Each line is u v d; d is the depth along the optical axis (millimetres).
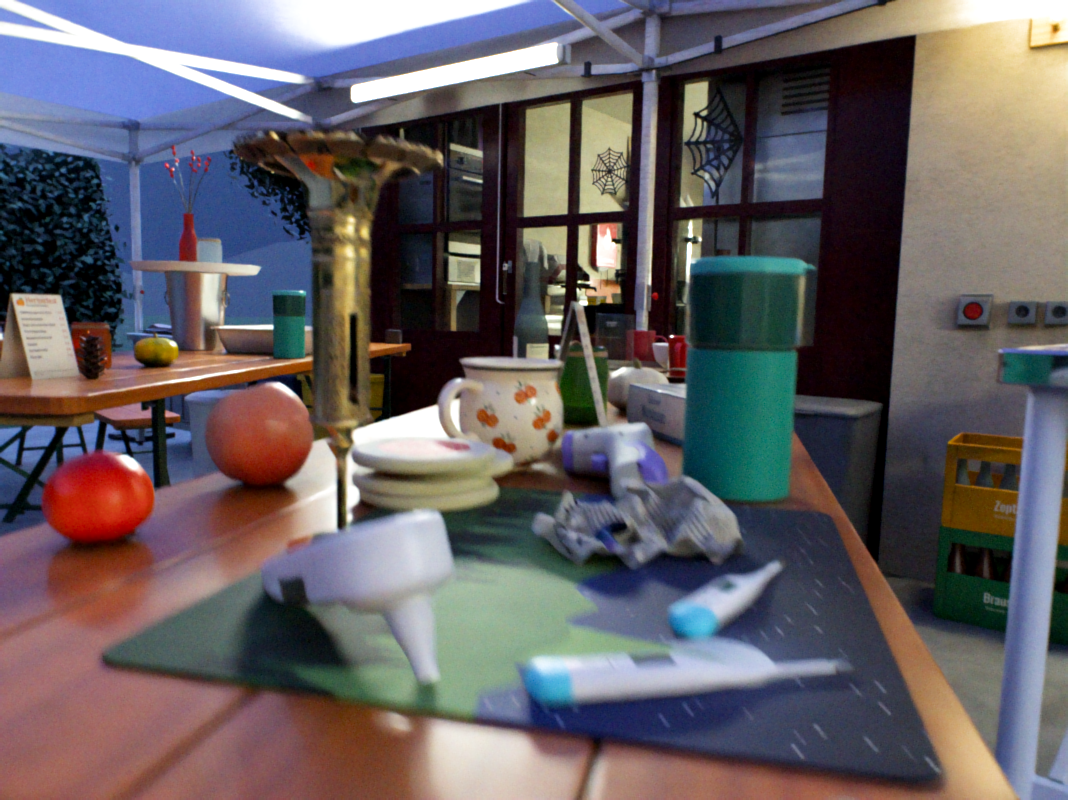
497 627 347
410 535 287
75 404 1190
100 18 4003
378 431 911
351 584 285
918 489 2851
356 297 433
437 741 258
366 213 430
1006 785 241
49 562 425
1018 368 1062
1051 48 2527
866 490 2877
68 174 8146
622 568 433
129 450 3360
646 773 243
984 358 2700
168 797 225
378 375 4466
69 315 7952
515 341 1391
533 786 234
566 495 496
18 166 7563
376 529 284
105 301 8128
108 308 7987
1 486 3952
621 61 3176
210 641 325
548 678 278
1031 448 1102
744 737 261
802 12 2764
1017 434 2660
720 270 589
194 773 237
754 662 318
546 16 3294
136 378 1485
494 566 431
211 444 593
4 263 7637
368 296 443
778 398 598
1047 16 2511
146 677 297
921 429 2831
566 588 399
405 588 283
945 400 2779
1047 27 2513
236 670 300
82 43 3174
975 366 2717
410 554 285
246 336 2336
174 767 240
